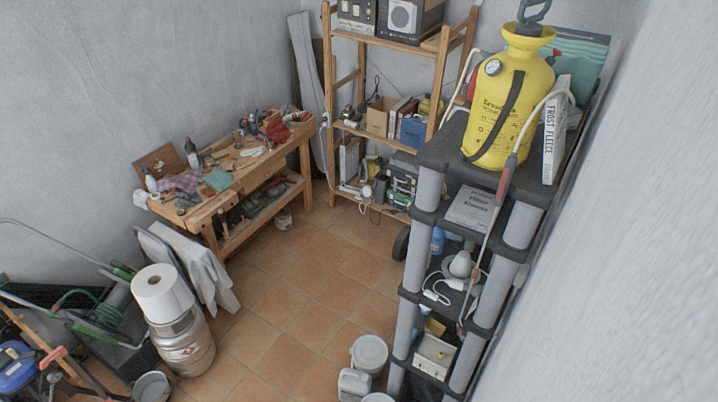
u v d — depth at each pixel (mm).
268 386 2508
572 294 360
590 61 1230
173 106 2638
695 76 252
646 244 204
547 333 392
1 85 1831
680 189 188
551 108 971
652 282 174
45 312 2080
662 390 121
